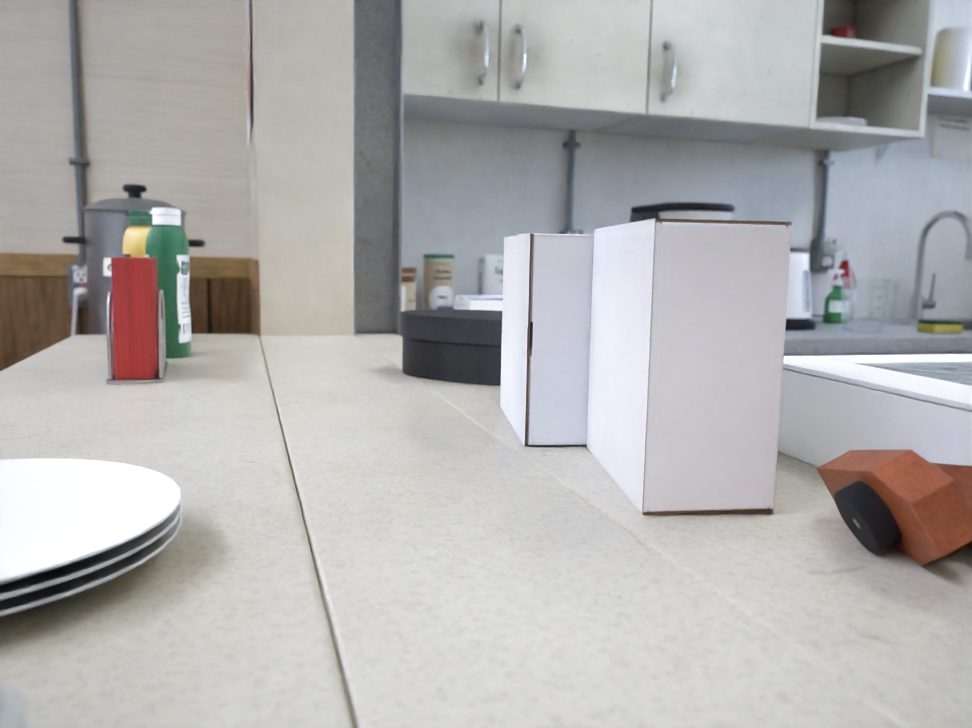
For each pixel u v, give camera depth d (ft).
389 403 2.409
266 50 4.139
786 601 1.051
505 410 2.254
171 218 3.301
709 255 1.345
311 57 4.210
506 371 2.240
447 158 7.297
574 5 6.364
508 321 2.204
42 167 6.326
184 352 3.345
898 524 1.177
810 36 7.052
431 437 1.965
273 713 0.769
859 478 1.233
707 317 1.356
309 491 1.495
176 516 1.141
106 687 0.809
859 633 0.964
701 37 6.734
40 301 6.433
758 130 7.341
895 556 1.223
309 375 2.936
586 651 0.905
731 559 1.196
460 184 7.364
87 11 6.287
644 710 0.788
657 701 0.805
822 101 8.318
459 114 6.850
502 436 1.993
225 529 1.279
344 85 4.278
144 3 6.400
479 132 7.357
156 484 1.261
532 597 1.046
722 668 0.873
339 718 0.765
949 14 8.787
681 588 1.086
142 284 2.644
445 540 1.251
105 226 5.238
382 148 4.538
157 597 1.022
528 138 7.506
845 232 8.727
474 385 2.785
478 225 7.464
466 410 2.324
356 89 4.454
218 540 1.230
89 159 6.419
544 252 1.827
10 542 1.063
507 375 2.217
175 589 1.048
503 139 7.434
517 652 0.899
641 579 1.113
